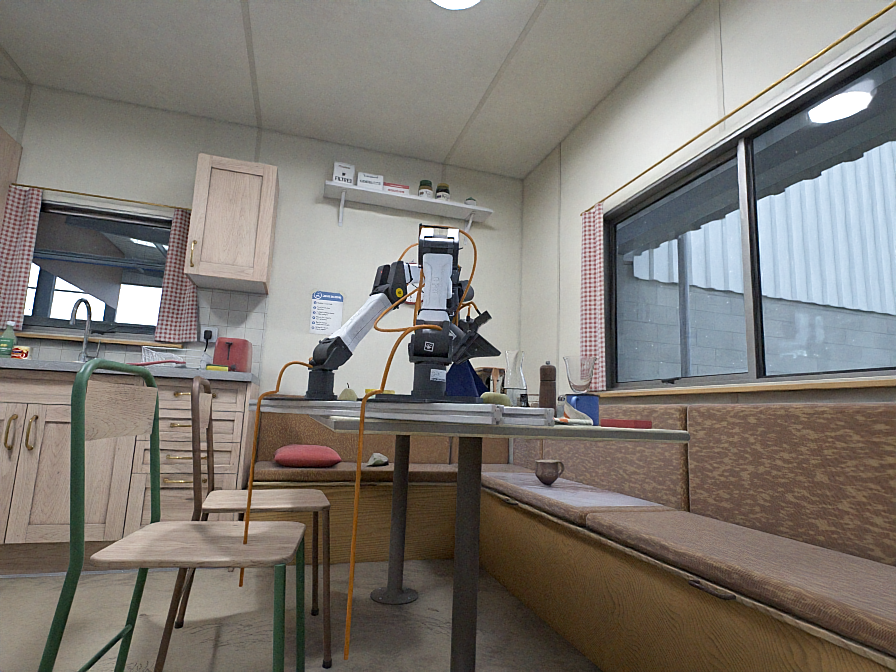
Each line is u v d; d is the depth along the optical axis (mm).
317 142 3198
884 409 1204
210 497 1586
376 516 2511
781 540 1347
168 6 2177
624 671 1400
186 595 1672
